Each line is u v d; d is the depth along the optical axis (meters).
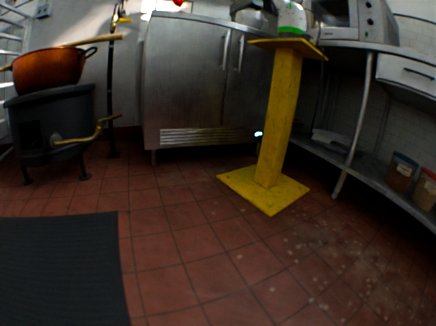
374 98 1.001
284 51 0.675
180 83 0.861
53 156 0.631
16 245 0.324
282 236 0.638
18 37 0.522
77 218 0.570
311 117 1.673
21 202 0.529
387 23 0.442
